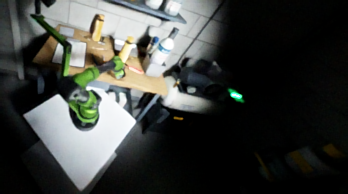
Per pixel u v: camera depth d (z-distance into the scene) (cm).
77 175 71.6
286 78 155.1
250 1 121.8
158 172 147.9
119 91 181.0
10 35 145.0
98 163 78.0
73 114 89.2
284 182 118.5
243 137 180.0
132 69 117.0
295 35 141.0
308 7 124.3
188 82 133.9
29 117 84.7
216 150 187.7
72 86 49.7
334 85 124.6
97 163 77.8
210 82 133.0
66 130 85.5
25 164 120.9
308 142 130.6
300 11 126.5
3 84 167.8
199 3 123.4
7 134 133.6
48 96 132.7
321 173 97.6
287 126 145.7
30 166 120.9
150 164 151.2
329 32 134.4
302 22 132.7
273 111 158.8
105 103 107.4
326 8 124.6
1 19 134.6
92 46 125.2
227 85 134.8
